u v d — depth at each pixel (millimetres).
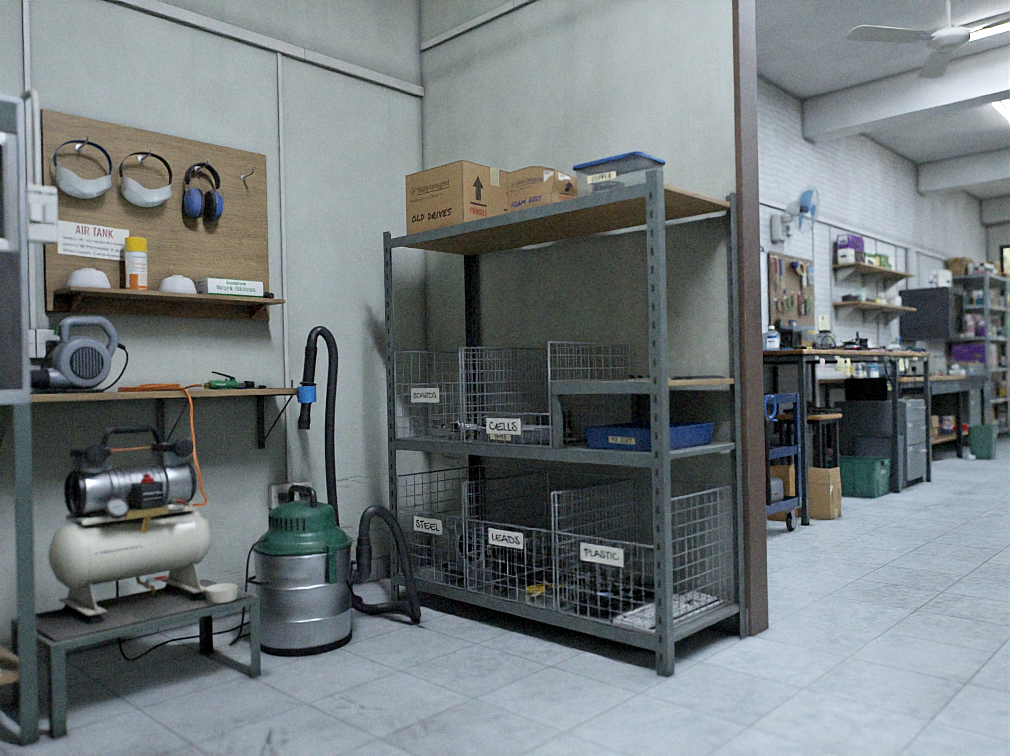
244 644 2510
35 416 2403
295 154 3059
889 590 2964
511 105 3144
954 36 4229
